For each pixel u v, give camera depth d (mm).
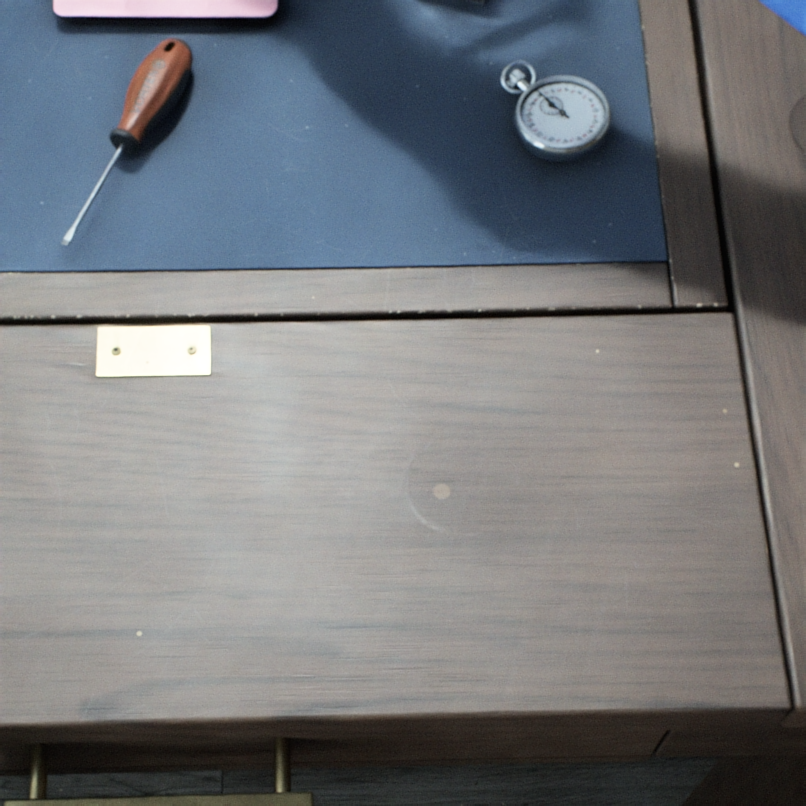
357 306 804
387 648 728
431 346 795
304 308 803
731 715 723
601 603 738
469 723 725
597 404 782
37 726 713
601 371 790
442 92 860
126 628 731
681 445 773
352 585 741
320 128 850
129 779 1484
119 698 717
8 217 824
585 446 773
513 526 754
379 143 846
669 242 822
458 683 721
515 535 752
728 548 751
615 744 815
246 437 773
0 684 719
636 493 762
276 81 862
